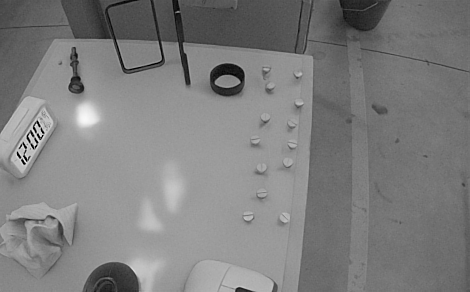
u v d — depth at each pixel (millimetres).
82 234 530
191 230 536
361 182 1472
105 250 518
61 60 719
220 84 674
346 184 1470
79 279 494
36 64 1862
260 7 774
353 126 1613
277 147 605
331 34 1923
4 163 522
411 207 1406
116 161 596
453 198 1416
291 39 839
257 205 555
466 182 1453
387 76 1769
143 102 656
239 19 813
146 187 571
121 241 526
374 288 1244
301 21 790
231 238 529
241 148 605
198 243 525
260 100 654
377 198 1433
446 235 1332
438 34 1963
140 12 830
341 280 1269
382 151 1545
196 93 664
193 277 439
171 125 630
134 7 818
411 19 2023
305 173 582
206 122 632
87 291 437
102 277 434
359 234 1358
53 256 500
